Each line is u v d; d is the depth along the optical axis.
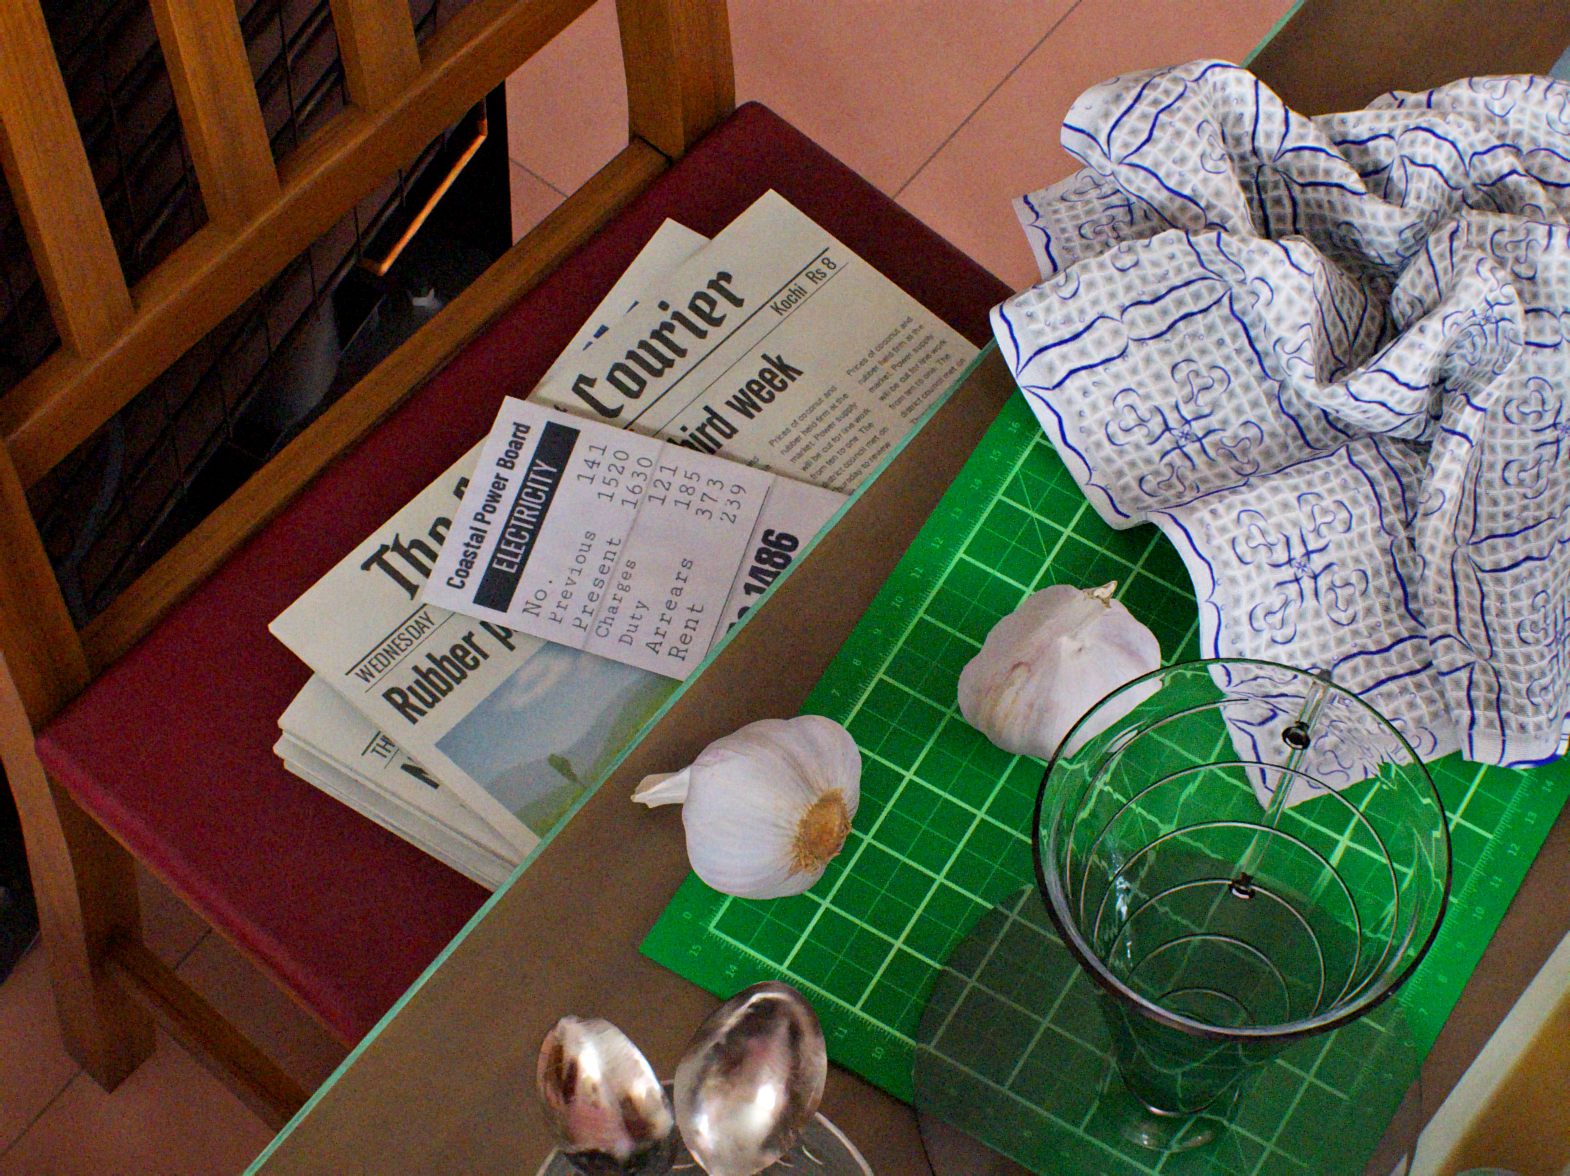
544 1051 0.964
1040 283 1.229
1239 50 2.277
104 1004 1.808
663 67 1.644
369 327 2.135
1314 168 1.246
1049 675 1.139
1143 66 2.268
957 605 1.200
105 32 1.527
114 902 1.714
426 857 1.496
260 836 1.497
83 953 1.739
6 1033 1.934
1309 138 1.247
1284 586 1.188
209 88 1.407
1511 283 1.220
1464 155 1.247
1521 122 1.252
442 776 1.452
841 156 2.226
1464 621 1.189
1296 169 1.252
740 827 1.105
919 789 1.168
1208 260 1.211
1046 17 2.284
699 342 1.554
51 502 1.723
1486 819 1.170
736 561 1.500
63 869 1.652
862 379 1.547
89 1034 1.855
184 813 1.501
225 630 1.542
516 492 1.511
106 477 1.700
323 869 1.492
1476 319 1.202
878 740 1.175
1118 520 1.211
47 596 1.482
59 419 1.439
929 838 1.160
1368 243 1.246
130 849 1.571
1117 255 1.217
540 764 1.456
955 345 1.557
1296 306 1.195
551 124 2.230
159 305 1.452
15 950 1.943
